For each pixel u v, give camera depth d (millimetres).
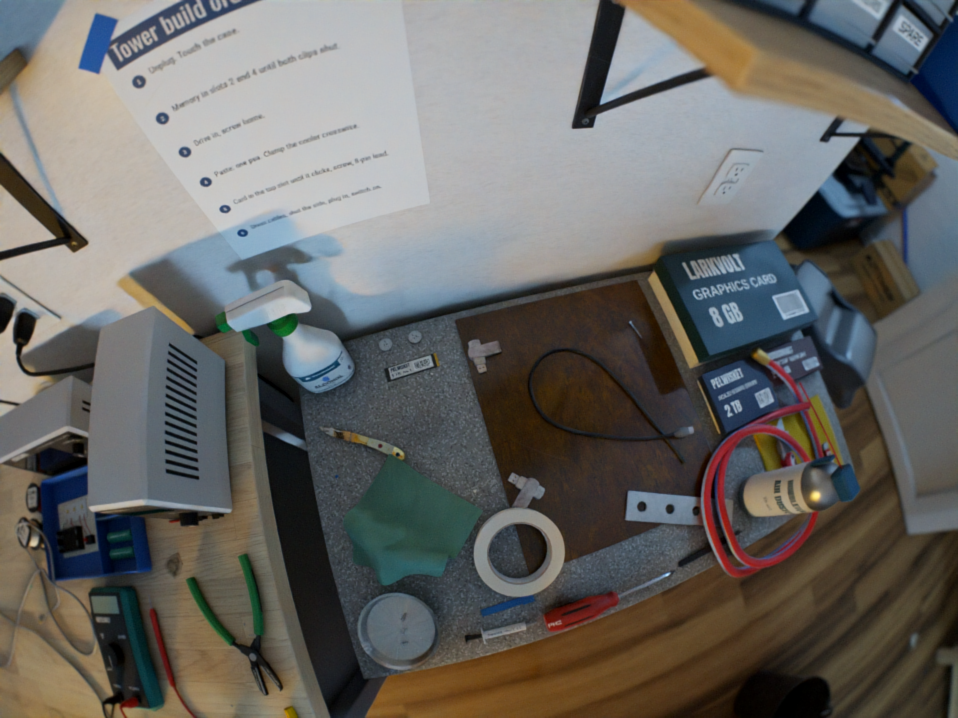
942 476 913
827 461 342
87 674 276
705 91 306
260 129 250
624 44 251
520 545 487
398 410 547
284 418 618
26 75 101
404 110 280
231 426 413
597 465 521
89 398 337
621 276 668
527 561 477
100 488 239
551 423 537
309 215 357
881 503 1159
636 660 1021
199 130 225
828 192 1260
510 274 573
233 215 319
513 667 1024
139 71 157
